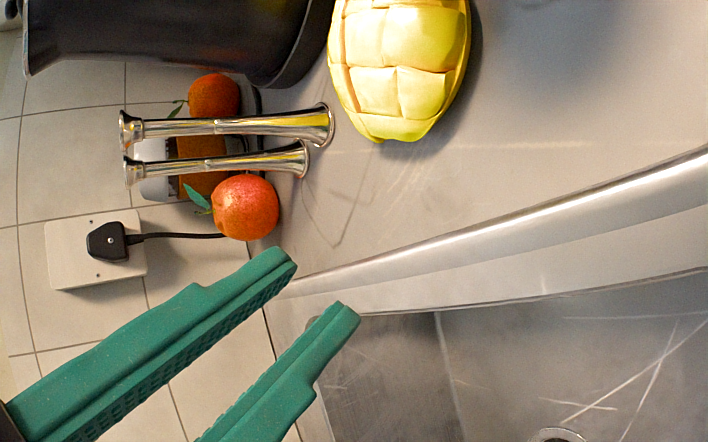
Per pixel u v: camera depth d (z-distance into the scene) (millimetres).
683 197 79
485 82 138
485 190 149
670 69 76
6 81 298
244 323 417
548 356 297
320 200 271
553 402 293
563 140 115
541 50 114
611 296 243
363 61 145
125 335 70
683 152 79
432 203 176
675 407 187
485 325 359
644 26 79
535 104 122
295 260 327
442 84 135
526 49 119
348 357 357
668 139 83
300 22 220
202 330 83
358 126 177
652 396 208
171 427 335
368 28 134
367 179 218
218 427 67
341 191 244
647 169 89
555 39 108
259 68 257
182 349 76
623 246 100
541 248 127
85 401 54
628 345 230
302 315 328
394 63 137
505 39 126
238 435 67
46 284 300
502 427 348
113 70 392
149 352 70
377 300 224
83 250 307
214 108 374
